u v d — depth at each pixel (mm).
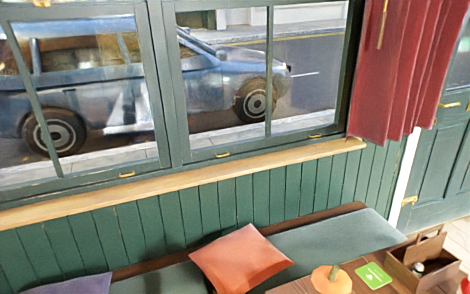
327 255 1565
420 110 1653
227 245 1502
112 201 1395
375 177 1979
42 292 1312
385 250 1297
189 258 1641
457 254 2221
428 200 2313
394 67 1355
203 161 1609
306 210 1895
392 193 2108
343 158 1814
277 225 1834
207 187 1576
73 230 1424
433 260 1218
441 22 1381
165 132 1482
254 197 1711
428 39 1390
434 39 1420
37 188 1391
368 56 1444
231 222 1731
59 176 1407
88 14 1180
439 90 1564
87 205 1372
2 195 1354
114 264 1582
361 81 1501
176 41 1326
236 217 1737
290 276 1459
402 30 1285
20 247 1373
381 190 2055
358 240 1642
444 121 1978
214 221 1687
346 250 1586
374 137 1537
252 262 1420
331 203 1944
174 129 1473
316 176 1804
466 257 2199
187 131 1518
